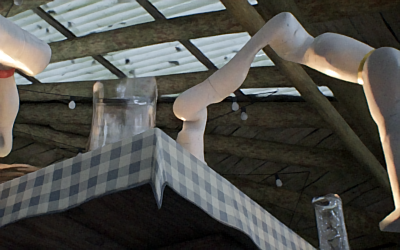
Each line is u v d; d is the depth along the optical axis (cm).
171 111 470.4
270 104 447.4
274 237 95.7
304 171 506.4
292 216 520.9
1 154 164.4
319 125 435.4
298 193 520.4
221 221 81.8
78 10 395.7
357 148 338.9
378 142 398.8
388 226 102.2
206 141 491.4
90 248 100.2
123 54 436.0
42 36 430.2
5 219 84.8
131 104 488.3
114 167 76.9
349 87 351.5
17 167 102.5
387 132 107.4
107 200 84.5
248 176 530.1
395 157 104.1
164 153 75.0
